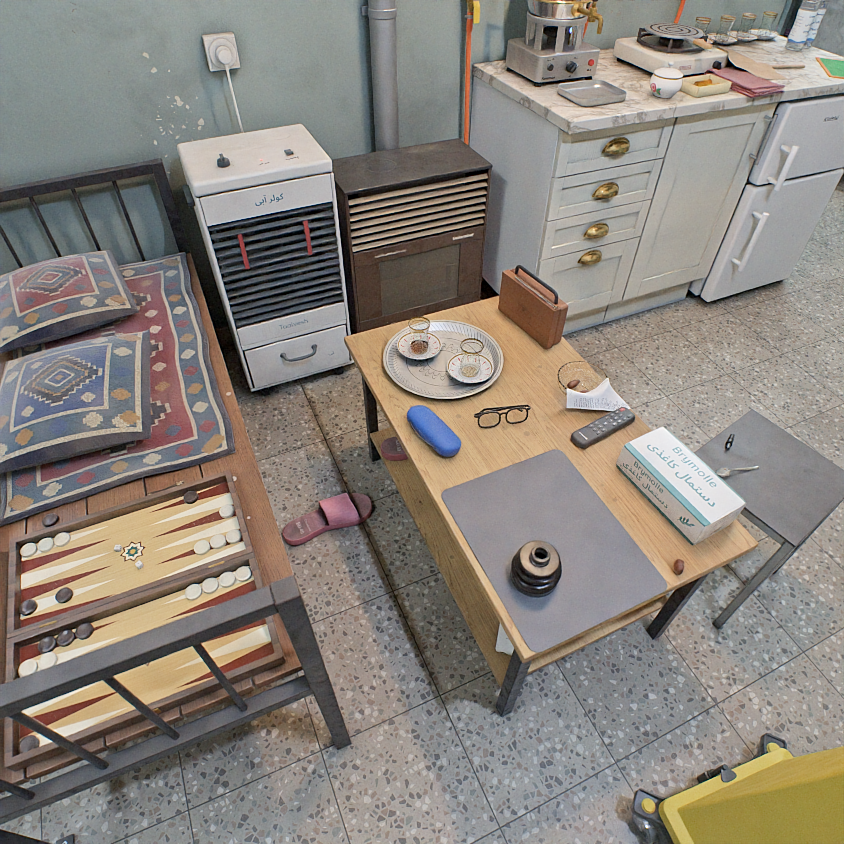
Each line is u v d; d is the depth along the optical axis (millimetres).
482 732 1319
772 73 1887
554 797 1229
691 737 1310
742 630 1486
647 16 2032
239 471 1263
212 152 1580
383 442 1696
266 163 1528
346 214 1730
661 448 1184
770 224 2219
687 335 2324
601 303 2182
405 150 1885
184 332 1576
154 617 1024
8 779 850
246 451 1302
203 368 1476
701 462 1160
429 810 1212
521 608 1019
